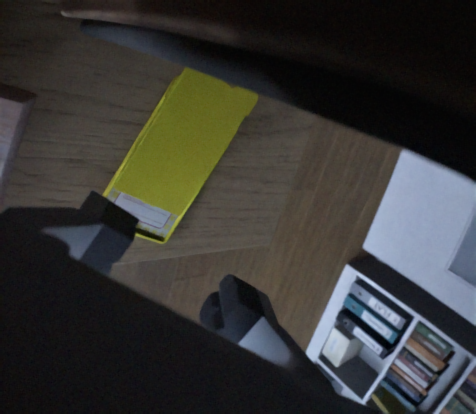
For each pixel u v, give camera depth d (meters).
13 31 0.146
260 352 0.097
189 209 0.257
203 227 0.274
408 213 1.656
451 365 1.693
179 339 0.051
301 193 1.371
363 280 1.873
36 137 0.176
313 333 2.048
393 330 1.674
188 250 0.276
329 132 1.299
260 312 0.101
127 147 0.208
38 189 0.189
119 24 0.117
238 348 0.061
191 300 1.285
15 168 0.177
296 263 1.586
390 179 1.735
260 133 0.263
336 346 1.960
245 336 0.101
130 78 0.191
